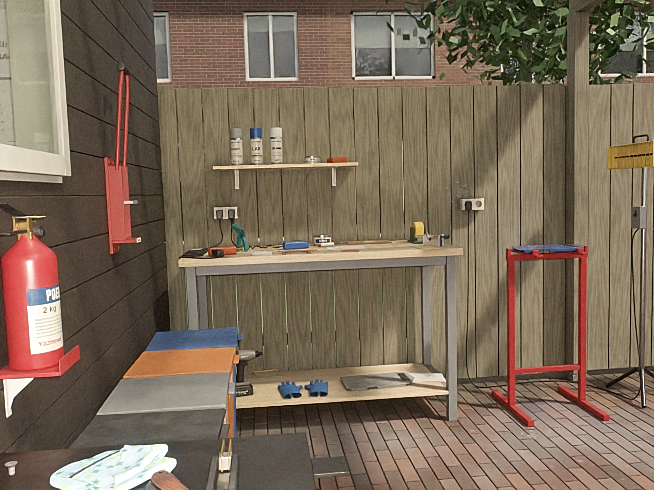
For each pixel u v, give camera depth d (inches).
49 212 62.15
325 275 138.65
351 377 129.44
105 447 36.05
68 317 66.75
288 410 130.07
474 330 143.34
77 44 74.09
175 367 86.18
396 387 123.77
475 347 144.40
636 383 140.08
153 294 117.24
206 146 133.47
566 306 144.84
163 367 86.36
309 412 128.41
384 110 136.83
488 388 140.16
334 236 138.04
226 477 31.75
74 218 70.28
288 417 125.99
